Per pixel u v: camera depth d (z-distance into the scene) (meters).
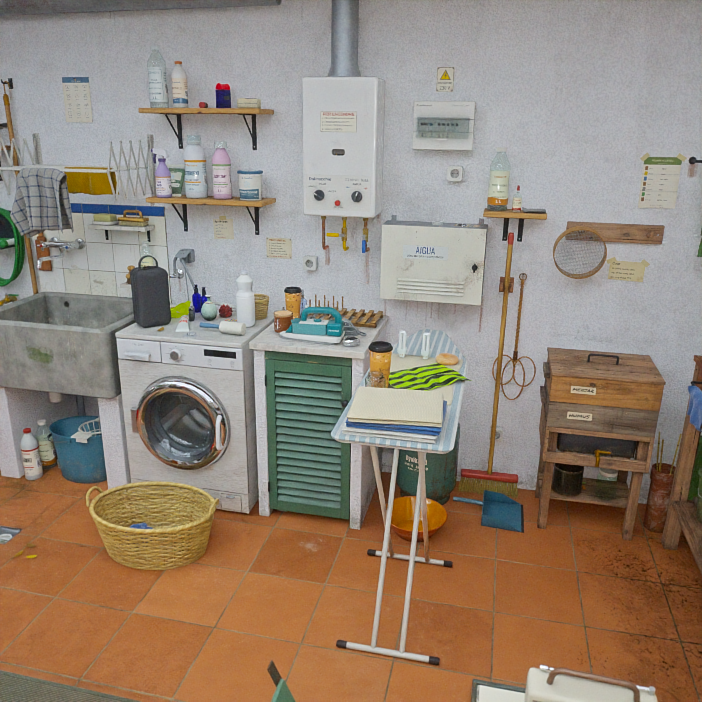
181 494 2.953
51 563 2.741
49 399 3.531
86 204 3.406
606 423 2.786
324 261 3.225
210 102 3.107
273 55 2.978
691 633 2.401
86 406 3.818
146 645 2.317
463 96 2.852
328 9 2.865
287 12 2.908
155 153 3.079
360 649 2.294
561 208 2.904
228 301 3.407
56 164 3.387
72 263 3.534
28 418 3.419
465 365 2.508
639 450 2.807
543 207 2.919
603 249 2.917
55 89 3.262
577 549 2.879
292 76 2.987
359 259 3.181
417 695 2.127
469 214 3.000
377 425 1.911
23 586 2.601
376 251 3.150
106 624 2.411
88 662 2.238
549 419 2.838
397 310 3.218
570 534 2.987
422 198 3.025
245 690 2.138
